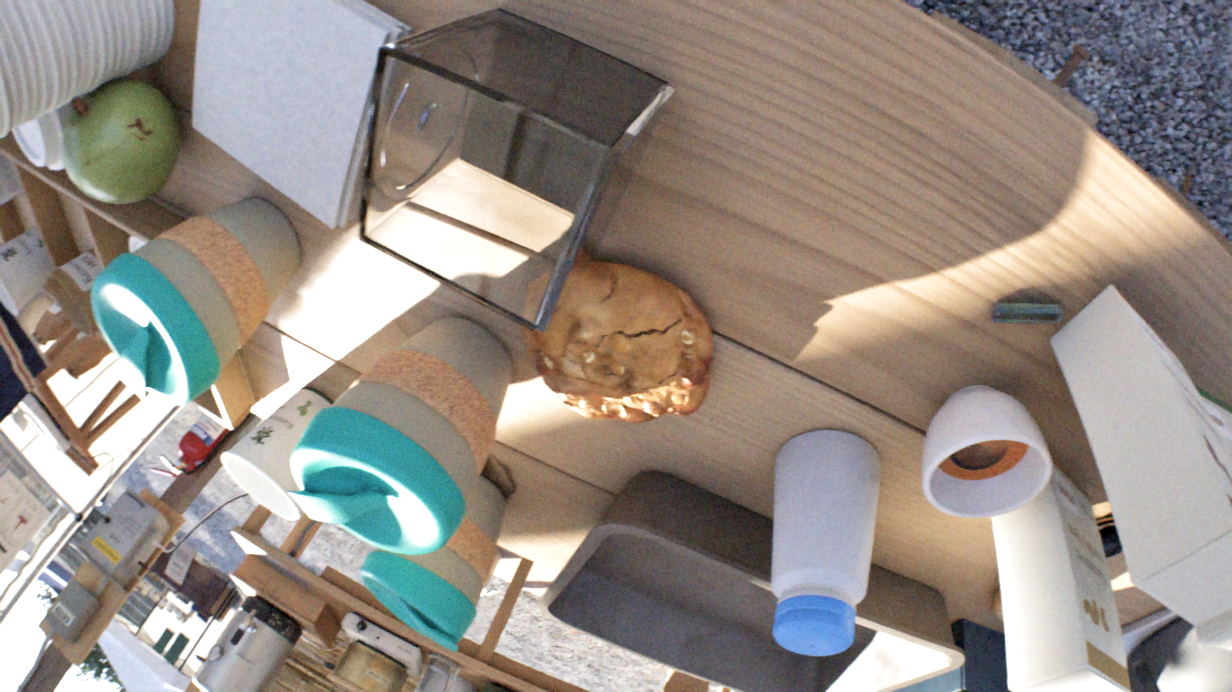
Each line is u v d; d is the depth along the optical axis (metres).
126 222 0.315
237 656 1.381
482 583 0.385
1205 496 0.105
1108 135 0.753
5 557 1.466
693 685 1.872
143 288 0.218
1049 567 0.200
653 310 0.242
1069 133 0.154
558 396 0.309
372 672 1.459
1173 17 0.558
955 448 0.206
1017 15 0.703
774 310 0.249
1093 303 0.186
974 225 0.191
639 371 0.259
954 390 0.243
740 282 0.246
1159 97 0.662
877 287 0.224
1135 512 0.129
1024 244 0.187
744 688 0.445
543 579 2.071
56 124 0.239
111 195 0.247
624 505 0.328
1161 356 0.150
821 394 0.272
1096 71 0.687
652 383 0.263
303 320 0.374
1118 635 0.182
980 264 0.200
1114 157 0.151
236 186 0.306
